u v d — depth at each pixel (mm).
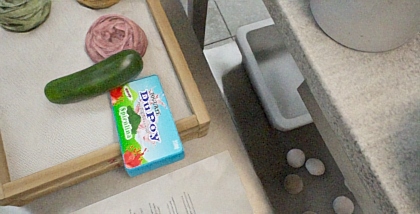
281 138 995
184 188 543
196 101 506
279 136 997
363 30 282
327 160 983
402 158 276
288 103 1034
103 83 479
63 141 497
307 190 947
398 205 263
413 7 246
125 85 515
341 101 291
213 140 576
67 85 480
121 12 584
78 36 561
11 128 499
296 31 314
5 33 552
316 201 938
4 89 519
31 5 533
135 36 524
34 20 539
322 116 441
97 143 500
